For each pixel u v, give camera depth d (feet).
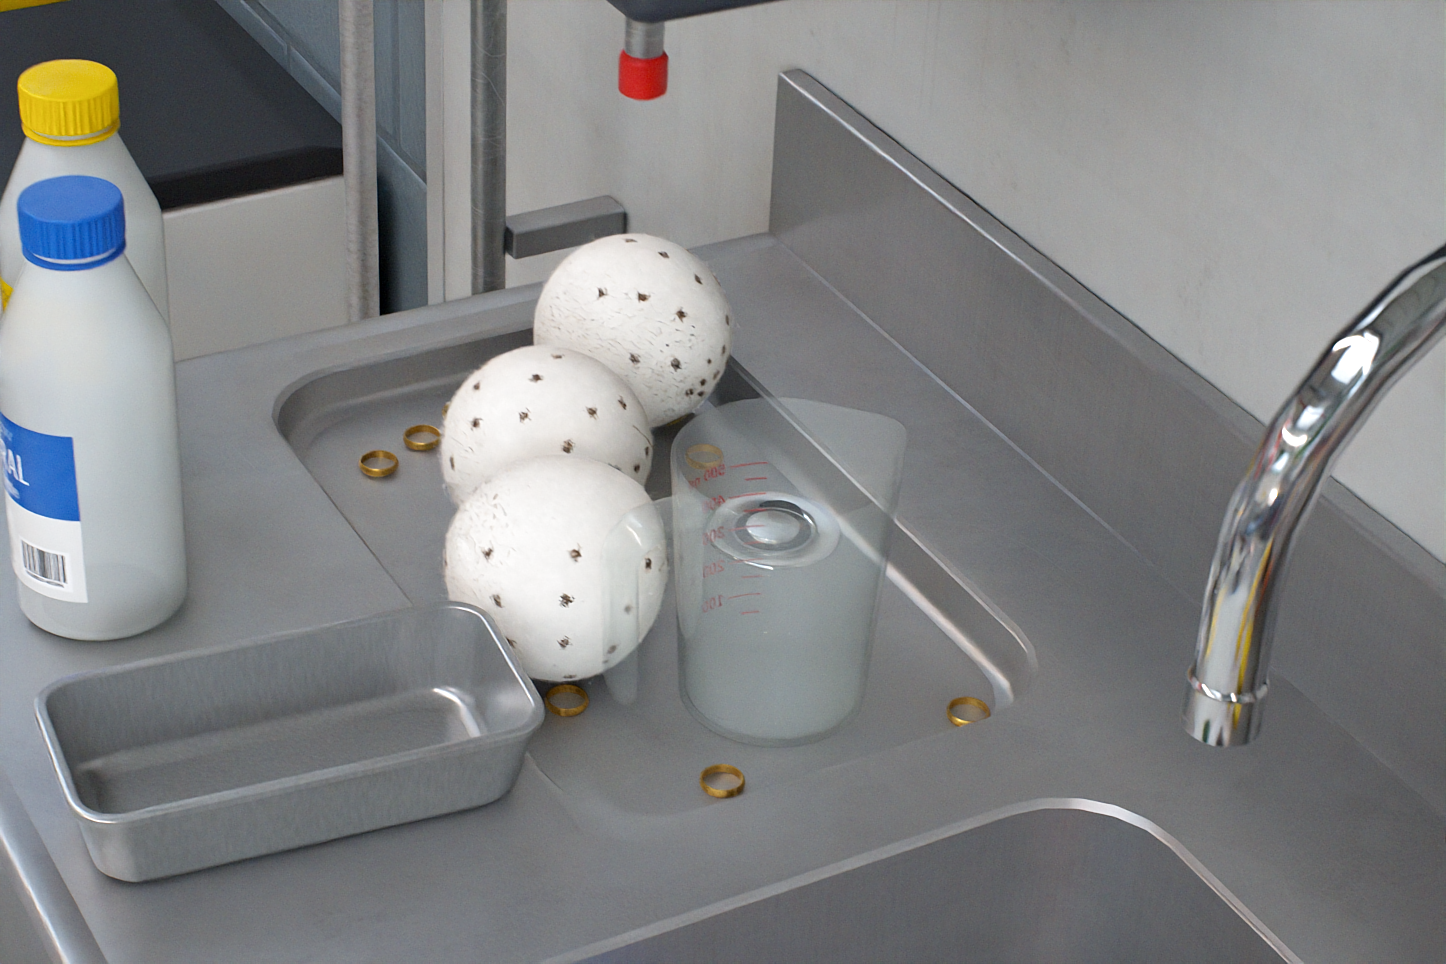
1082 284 4.542
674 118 5.678
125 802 3.829
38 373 3.906
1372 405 2.743
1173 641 4.273
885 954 3.933
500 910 3.702
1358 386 2.728
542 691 4.231
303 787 3.677
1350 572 4.011
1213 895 3.819
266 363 4.830
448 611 4.014
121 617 4.122
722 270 5.177
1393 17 3.757
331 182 7.050
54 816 3.818
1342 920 3.761
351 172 6.585
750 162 5.438
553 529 4.064
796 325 5.021
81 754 3.863
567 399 4.362
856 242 5.029
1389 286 2.752
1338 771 4.027
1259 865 3.847
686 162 5.676
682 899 3.736
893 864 3.857
